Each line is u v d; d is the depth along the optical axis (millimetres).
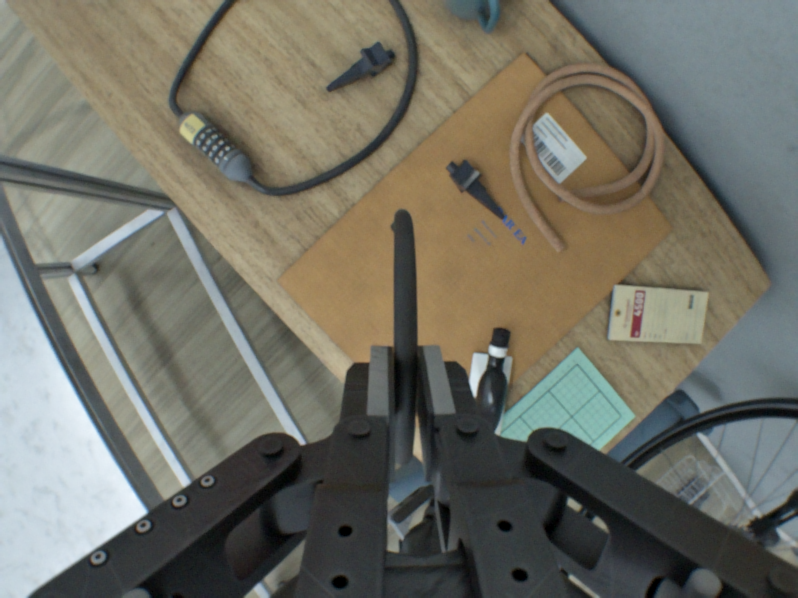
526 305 546
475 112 524
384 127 529
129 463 638
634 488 78
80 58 517
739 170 485
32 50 1361
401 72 523
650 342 556
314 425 1495
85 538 623
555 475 85
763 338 701
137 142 530
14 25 1349
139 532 68
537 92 510
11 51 1360
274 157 533
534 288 544
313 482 88
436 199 534
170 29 515
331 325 548
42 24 511
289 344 1468
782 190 443
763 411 734
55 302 1453
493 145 528
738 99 408
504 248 540
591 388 559
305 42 519
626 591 75
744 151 455
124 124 527
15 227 617
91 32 514
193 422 1495
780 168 423
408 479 1276
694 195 537
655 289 540
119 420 1495
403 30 518
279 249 543
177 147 531
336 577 59
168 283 1448
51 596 53
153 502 643
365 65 501
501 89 521
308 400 1487
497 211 520
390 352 130
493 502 71
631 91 512
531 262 541
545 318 548
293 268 542
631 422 566
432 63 522
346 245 539
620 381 561
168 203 1242
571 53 520
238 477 82
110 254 1438
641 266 546
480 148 528
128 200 1068
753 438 1061
